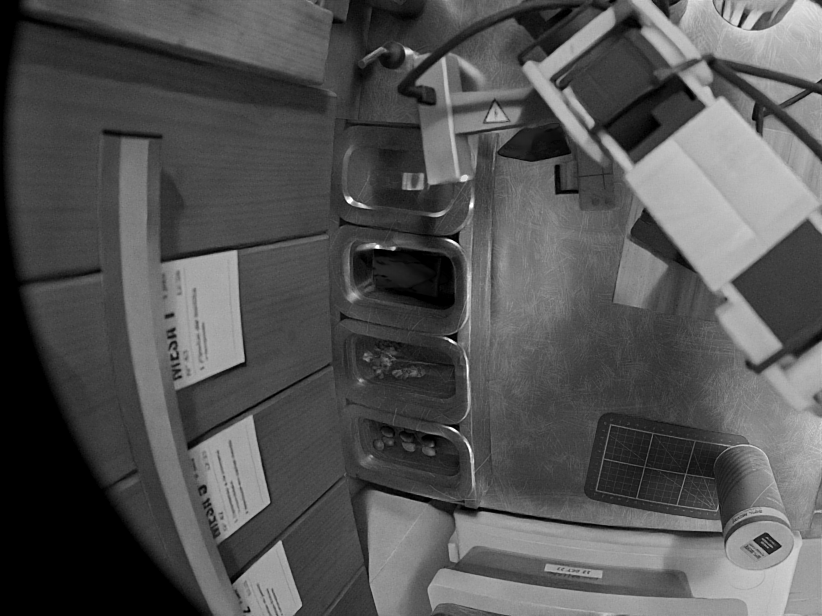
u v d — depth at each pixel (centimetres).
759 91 31.3
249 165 33.5
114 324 18.8
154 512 18.4
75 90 17.0
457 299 58.0
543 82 33.0
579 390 64.8
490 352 64.9
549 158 65.4
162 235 24.4
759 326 26.3
